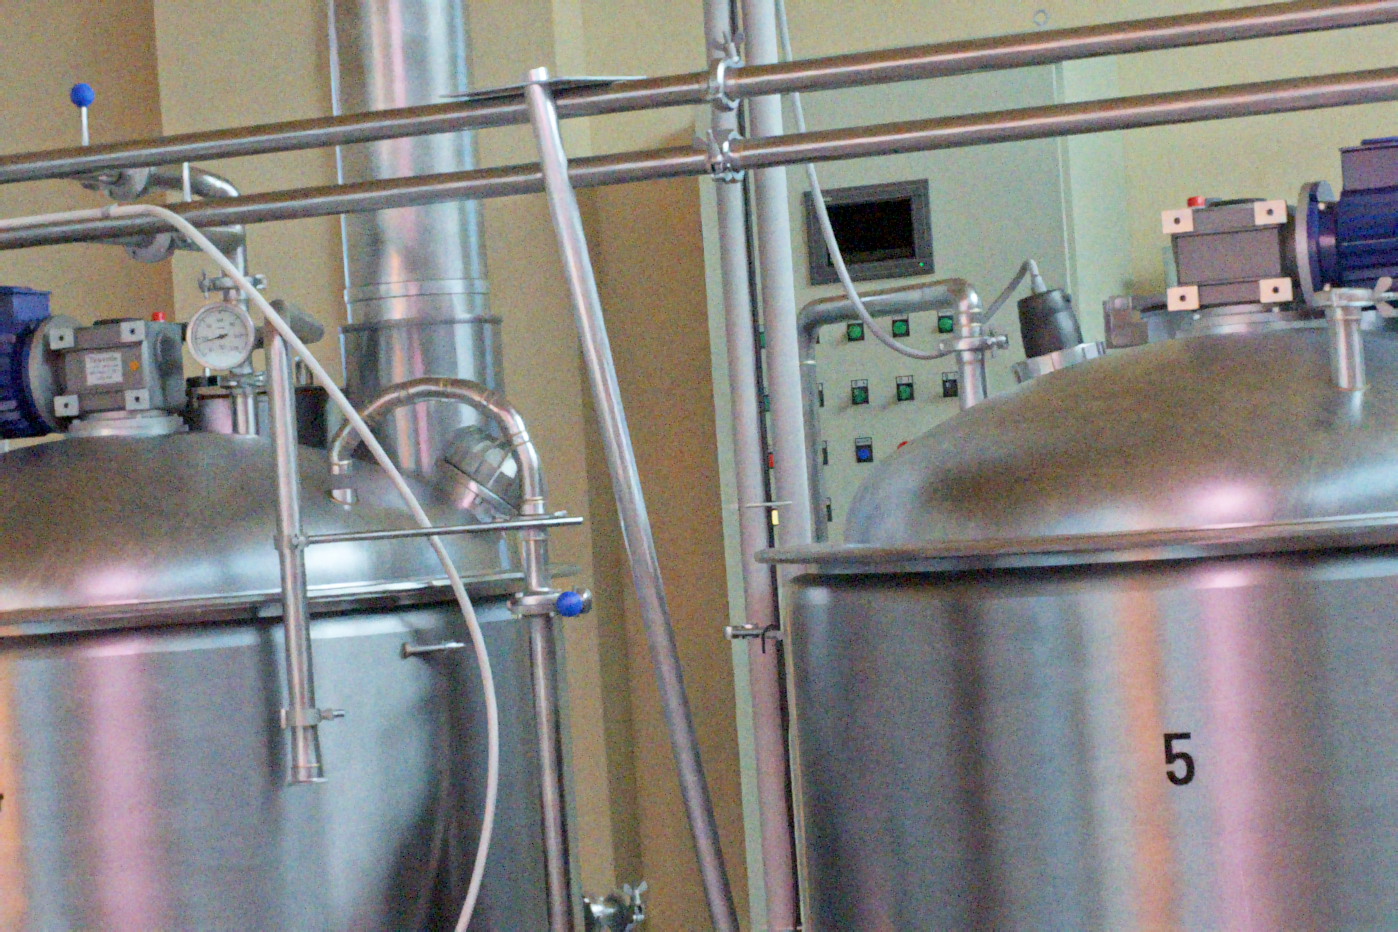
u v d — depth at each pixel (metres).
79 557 4.309
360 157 4.844
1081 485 3.771
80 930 4.209
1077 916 3.687
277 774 4.263
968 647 3.756
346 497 4.495
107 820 4.211
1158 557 3.673
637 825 7.882
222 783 4.238
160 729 4.221
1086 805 3.677
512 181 4.216
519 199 7.798
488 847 4.389
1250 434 3.740
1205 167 7.376
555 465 7.778
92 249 8.399
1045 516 3.785
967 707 3.760
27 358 4.757
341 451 4.497
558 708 4.424
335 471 4.498
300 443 4.936
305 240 8.002
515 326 7.808
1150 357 4.008
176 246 4.631
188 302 8.120
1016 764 3.722
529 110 4.183
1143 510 3.728
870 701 3.881
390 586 4.325
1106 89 7.345
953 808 3.781
